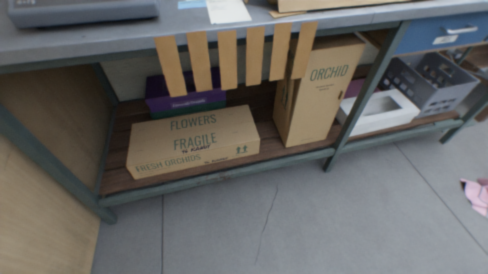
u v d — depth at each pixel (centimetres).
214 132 103.0
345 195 118.3
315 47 75.0
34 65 49.4
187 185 100.2
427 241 103.9
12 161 63.8
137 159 92.7
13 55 44.0
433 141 143.6
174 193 117.5
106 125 126.6
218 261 97.2
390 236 105.1
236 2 60.7
